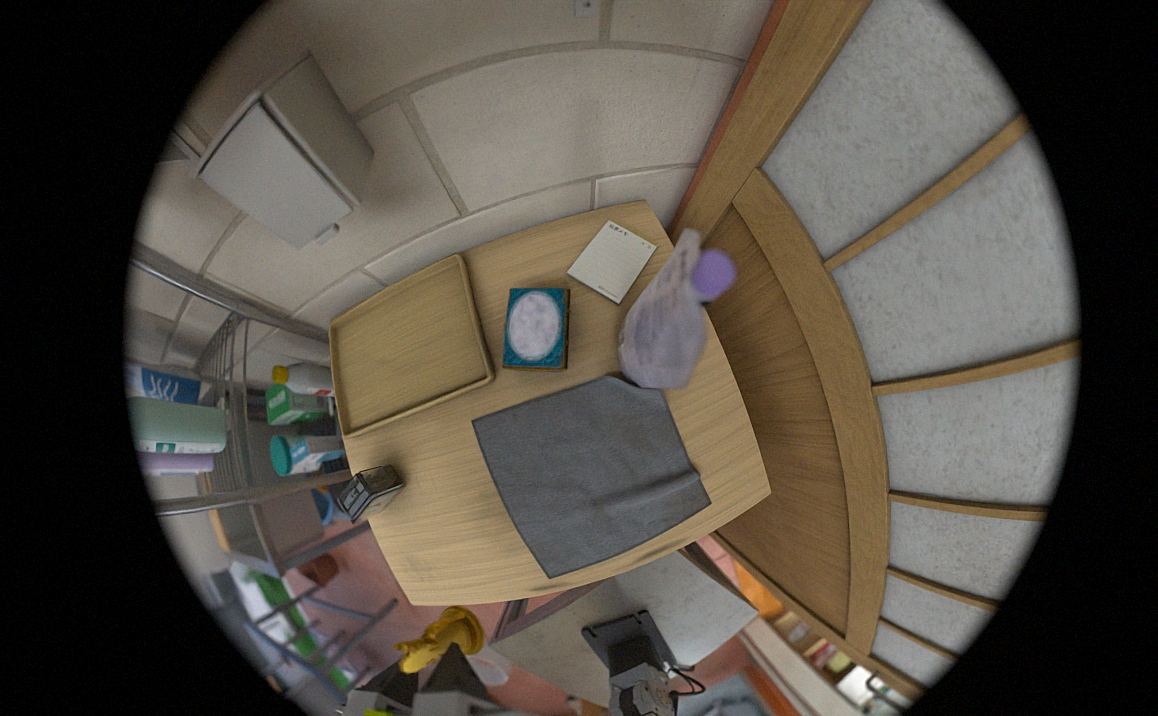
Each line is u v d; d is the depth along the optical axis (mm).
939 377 102
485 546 267
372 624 430
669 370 192
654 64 180
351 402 289
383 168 181
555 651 253
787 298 287
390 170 188
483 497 286
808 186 194
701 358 354
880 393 172
